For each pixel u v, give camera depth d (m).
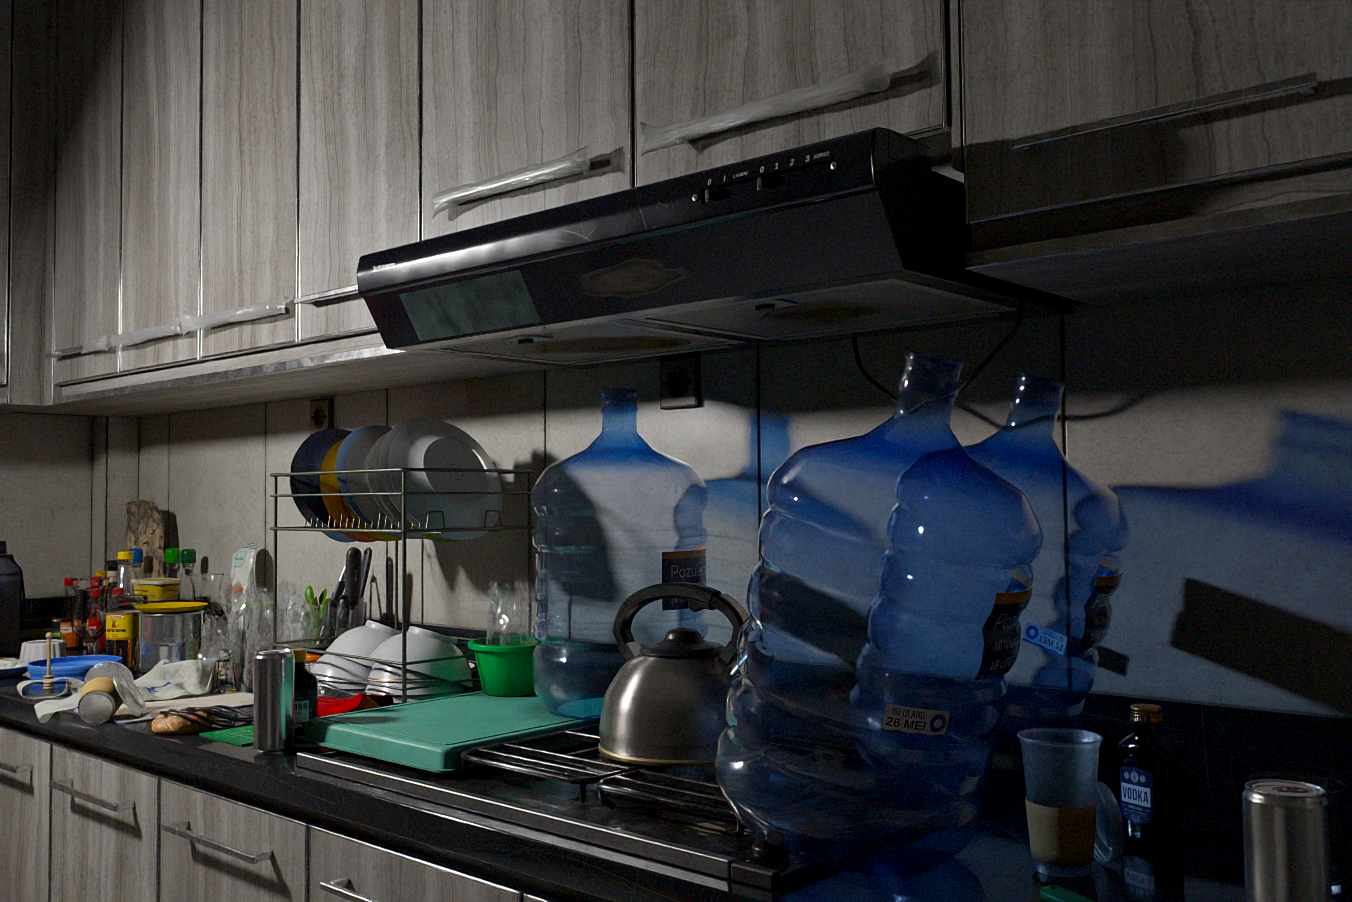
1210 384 1.440
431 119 1.906
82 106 2.810
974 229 1.291
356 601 2.438
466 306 1.746
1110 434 1.520
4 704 2.295
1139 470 1.494
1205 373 1.444
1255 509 1.403
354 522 2.186
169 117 2.512
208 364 2.417
